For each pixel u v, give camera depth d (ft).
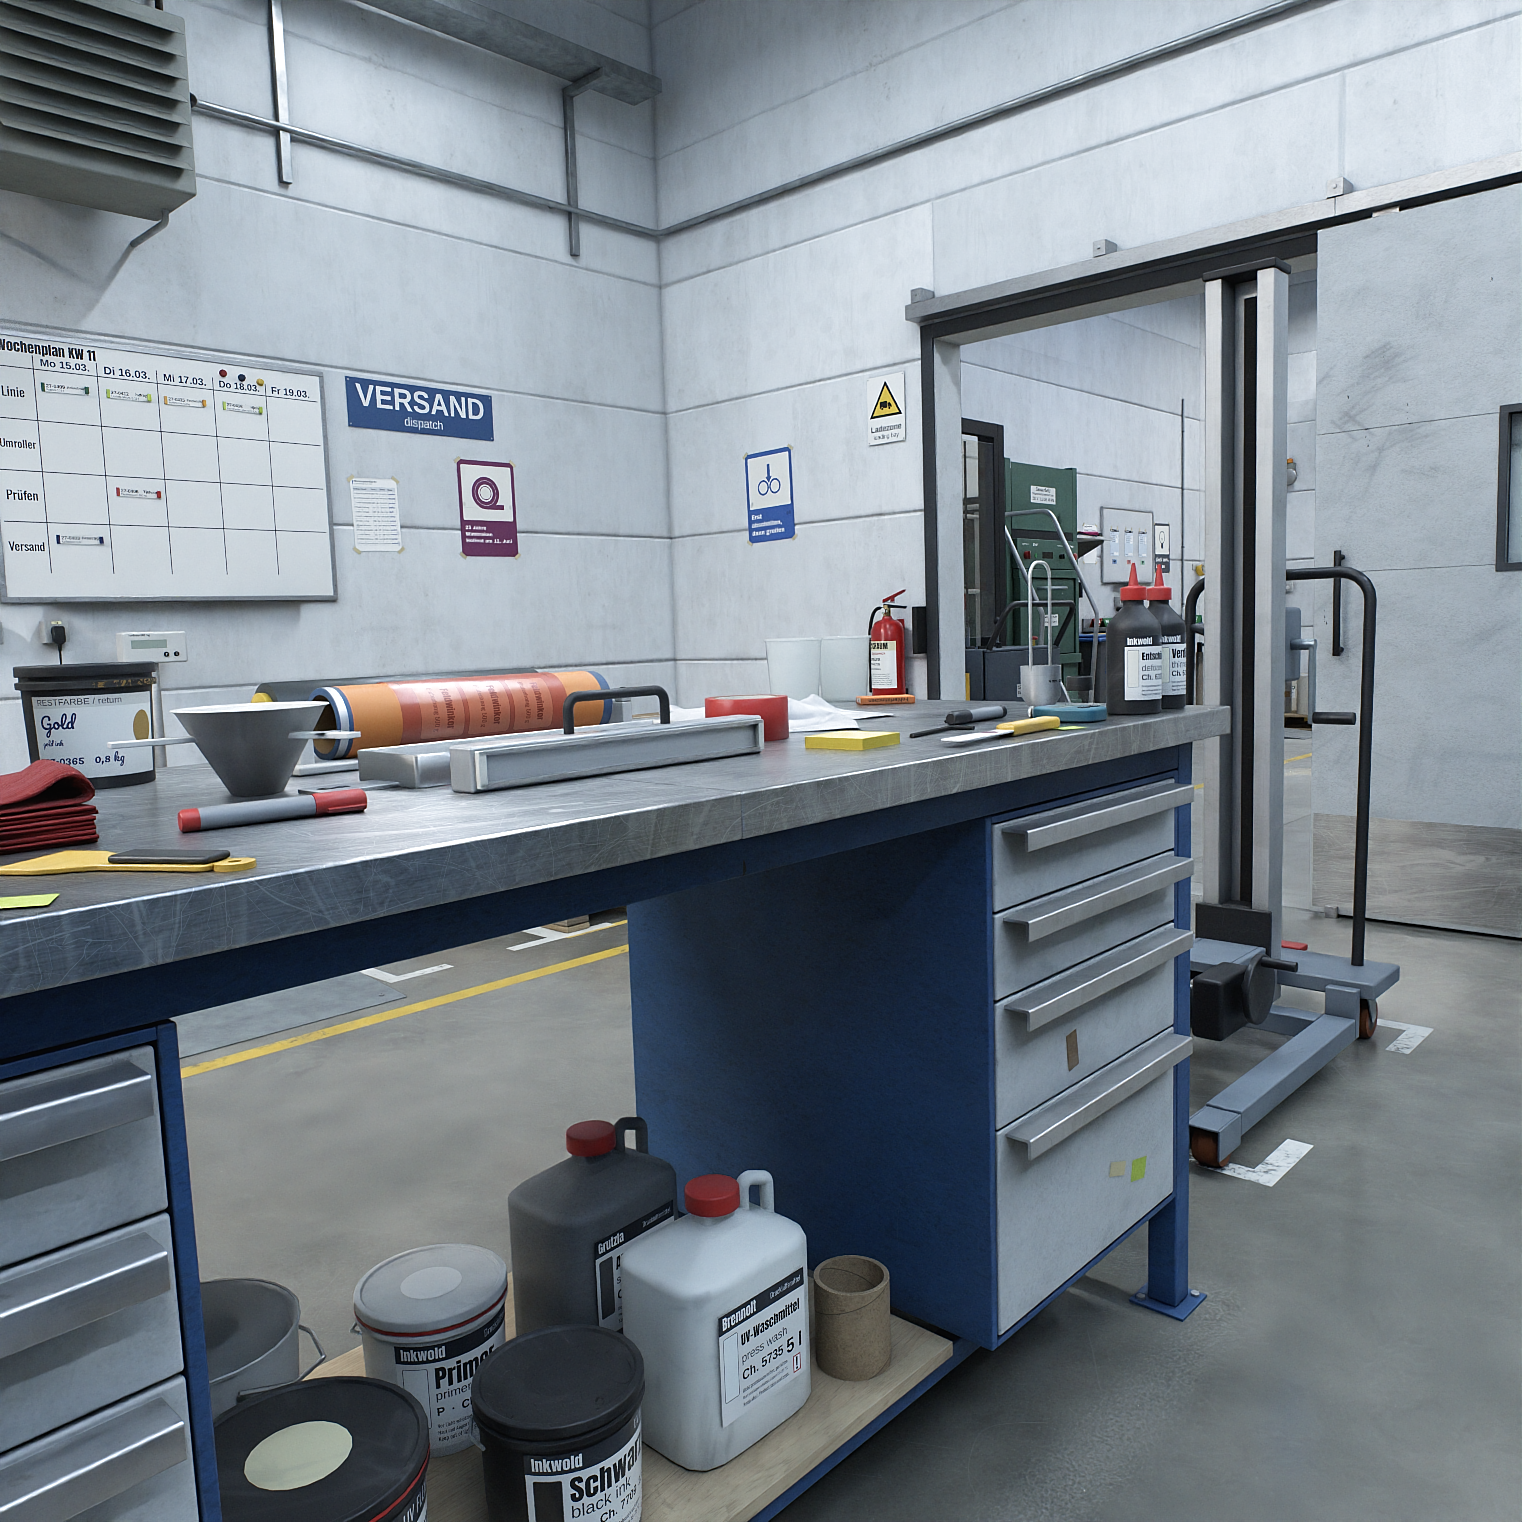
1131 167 14.168
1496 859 12.064
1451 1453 4.775
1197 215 13.697
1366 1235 6.478
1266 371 8.883
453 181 16.883
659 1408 4.071
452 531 17.156
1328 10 12.547
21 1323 2.027
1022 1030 4.622
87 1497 2.115
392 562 16.480
